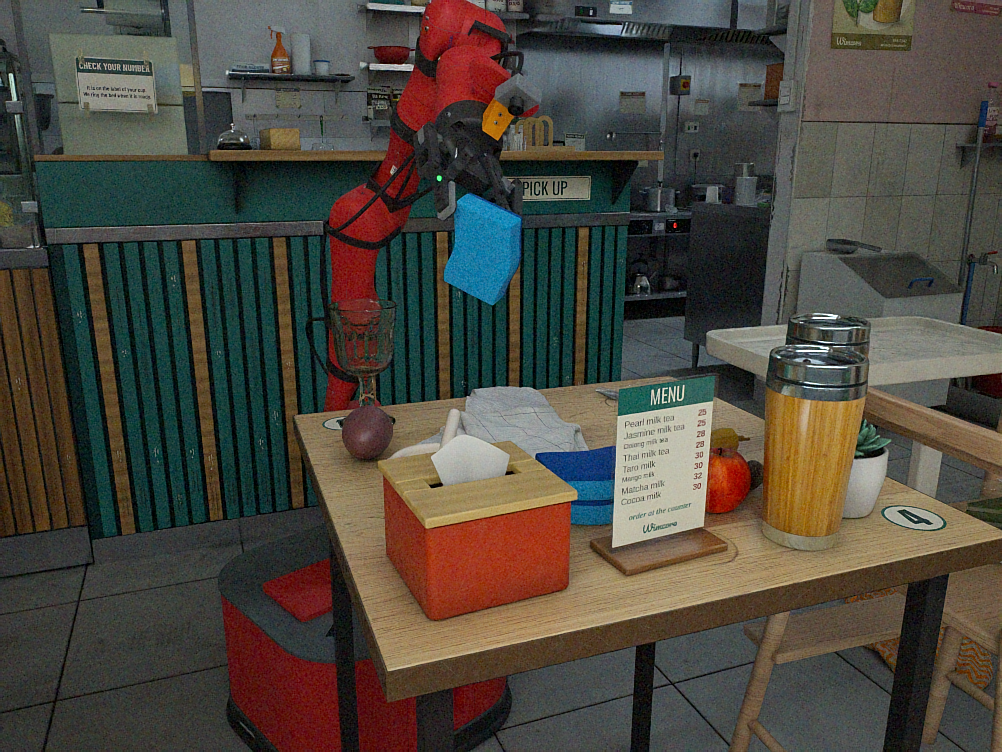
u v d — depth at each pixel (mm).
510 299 2369
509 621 606
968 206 3378
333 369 1303
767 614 658
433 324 2302
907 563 701
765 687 1265
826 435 677
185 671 1694
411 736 1356
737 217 3612
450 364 2369
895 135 3359
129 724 1536
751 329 1331
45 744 1487
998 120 3543
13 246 1919
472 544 599
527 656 584
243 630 1401
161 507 2151
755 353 1166
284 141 1885
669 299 6120
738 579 666
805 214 3293
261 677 1379
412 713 1347
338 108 4950
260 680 1385
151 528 2155
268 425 2217
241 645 1422
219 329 2090
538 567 630
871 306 2985
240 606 1394
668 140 5818
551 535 628
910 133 3387
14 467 1995
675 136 5830
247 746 1478
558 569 639
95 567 2123
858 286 3035
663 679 1667
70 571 2103
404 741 1346
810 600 671
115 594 1994
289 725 1327
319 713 1281
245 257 2070
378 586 655
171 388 2084
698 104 5830
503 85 818
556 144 5507
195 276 2038
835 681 1661
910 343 1313
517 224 778
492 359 2414
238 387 2147
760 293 3514
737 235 3624
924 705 815
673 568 684
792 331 844
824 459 684
